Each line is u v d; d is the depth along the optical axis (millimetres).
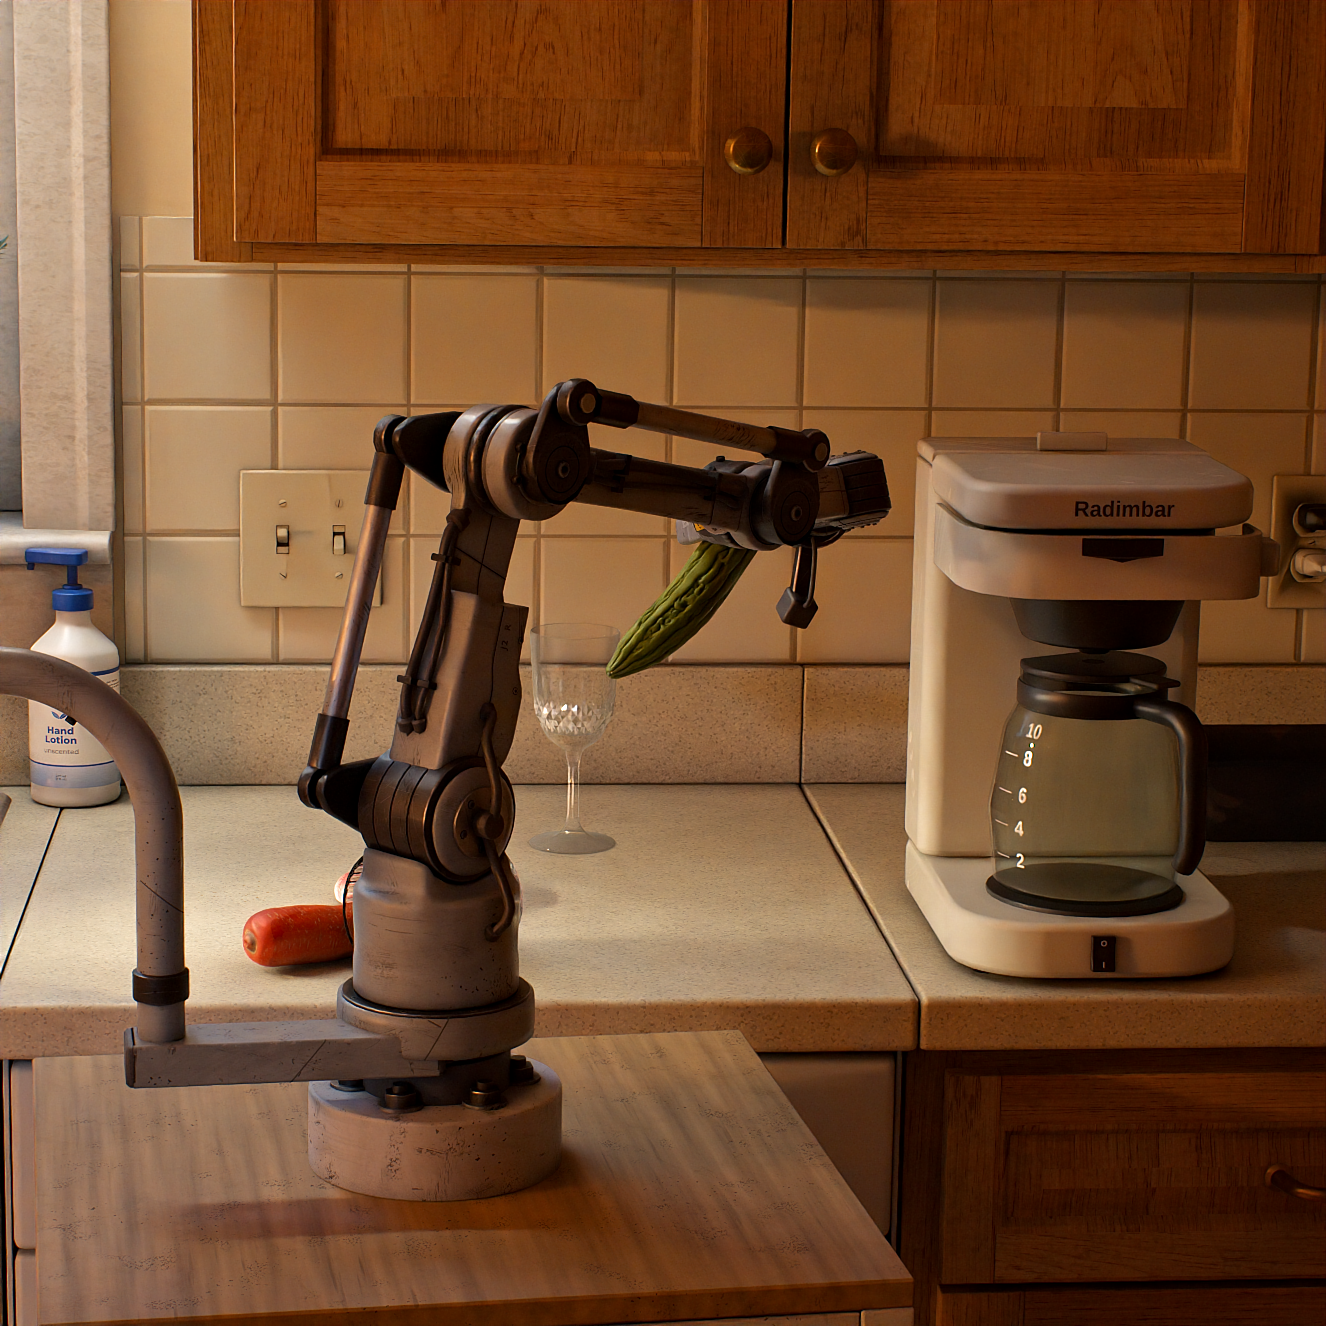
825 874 2554
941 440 2429
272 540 2778
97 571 2756
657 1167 1921
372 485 1890
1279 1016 2264
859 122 2427
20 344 2731
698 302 2776
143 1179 1887
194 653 2796
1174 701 2421
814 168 2430
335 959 2299
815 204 2435
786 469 2002
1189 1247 2323
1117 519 2222
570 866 2565
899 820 2727
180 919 1838
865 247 2445
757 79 2415
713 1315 1743
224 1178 1891
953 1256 2309
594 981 2266
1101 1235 2316
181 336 2746
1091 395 2818
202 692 2789
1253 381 2828
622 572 2814
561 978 2271
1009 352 2806
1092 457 2359
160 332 2744
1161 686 2248
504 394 2777
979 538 2246
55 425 2742
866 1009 2239
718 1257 1785
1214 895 2341
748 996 2237
